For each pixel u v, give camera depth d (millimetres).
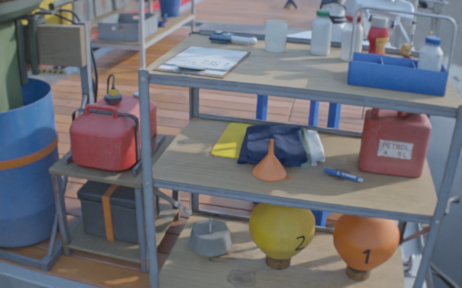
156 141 2107
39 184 2038
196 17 6921
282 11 7588
